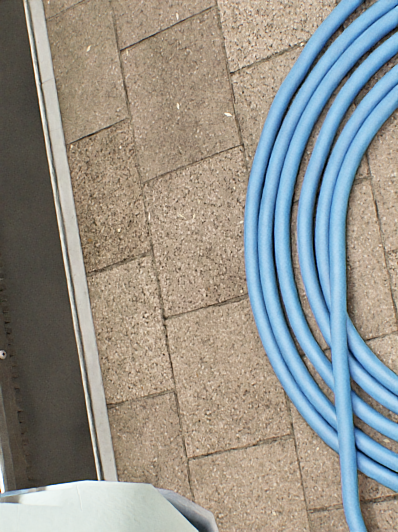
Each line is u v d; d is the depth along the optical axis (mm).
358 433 1611
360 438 1607
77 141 1929
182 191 1804
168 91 1820
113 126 1885
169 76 1819
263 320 1699
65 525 106
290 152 1670
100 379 1893
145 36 1846
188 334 1797
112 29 1885
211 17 1774
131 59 1863
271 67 1712
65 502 109
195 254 1790
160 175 1829
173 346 1813
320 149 1643
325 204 1639
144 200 1848
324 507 1660
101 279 1898
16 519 106
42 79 1967
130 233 1864
